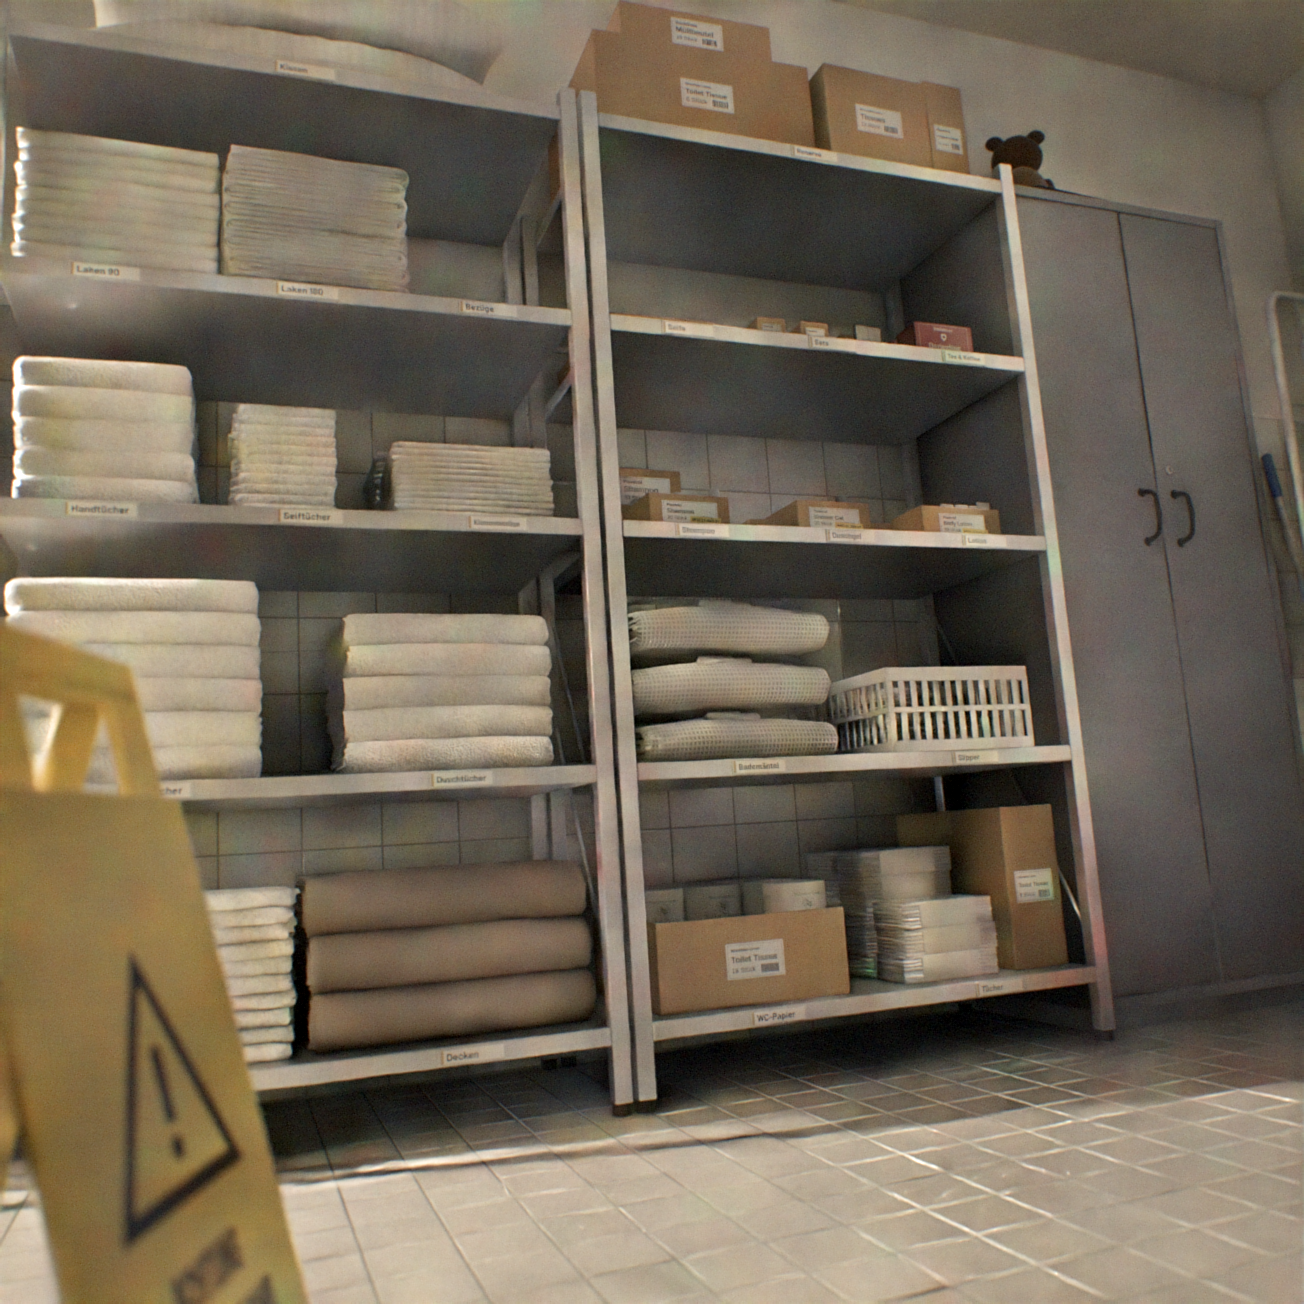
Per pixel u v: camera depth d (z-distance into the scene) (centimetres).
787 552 217.5
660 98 221.4
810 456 271.1
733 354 218.4
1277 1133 148.9
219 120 201.6
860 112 236.4
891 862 226.4
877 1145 156.4
